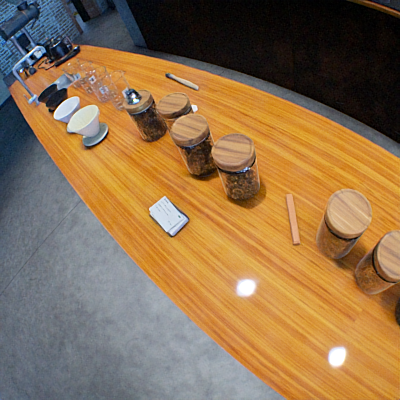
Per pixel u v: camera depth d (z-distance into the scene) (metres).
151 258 0.590
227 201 0.613
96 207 0.712
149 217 0.648
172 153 0.735
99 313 1.478
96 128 0.827
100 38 3.995
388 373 0.316
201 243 0.578
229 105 0.777
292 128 0.671
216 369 1.157
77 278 1.646
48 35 3.987
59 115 0.903
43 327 1.506
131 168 0.749
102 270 1.630
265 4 1.455
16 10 3.160
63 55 1.411
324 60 1.510
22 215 2.140
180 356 1.238
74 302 1.557
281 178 0.605
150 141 0.785
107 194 0.725
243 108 0.755
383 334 0.364
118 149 0.808
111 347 1.344
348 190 0.397
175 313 1.375
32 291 1.685
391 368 0.319
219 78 0.863
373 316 0.392
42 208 2.096
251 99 0.767
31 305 1.623
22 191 2.322
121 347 1.333
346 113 1.725
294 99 1.946
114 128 0.872
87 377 1.261
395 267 0.311
